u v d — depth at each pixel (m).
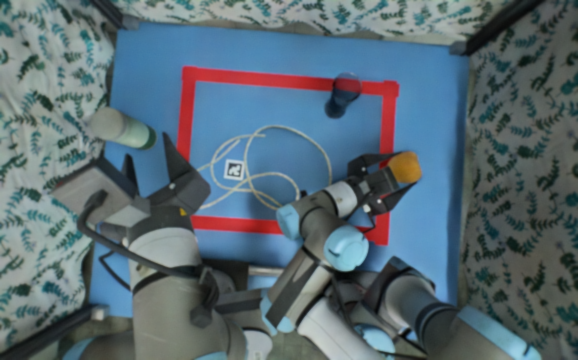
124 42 0.733
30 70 0.515
